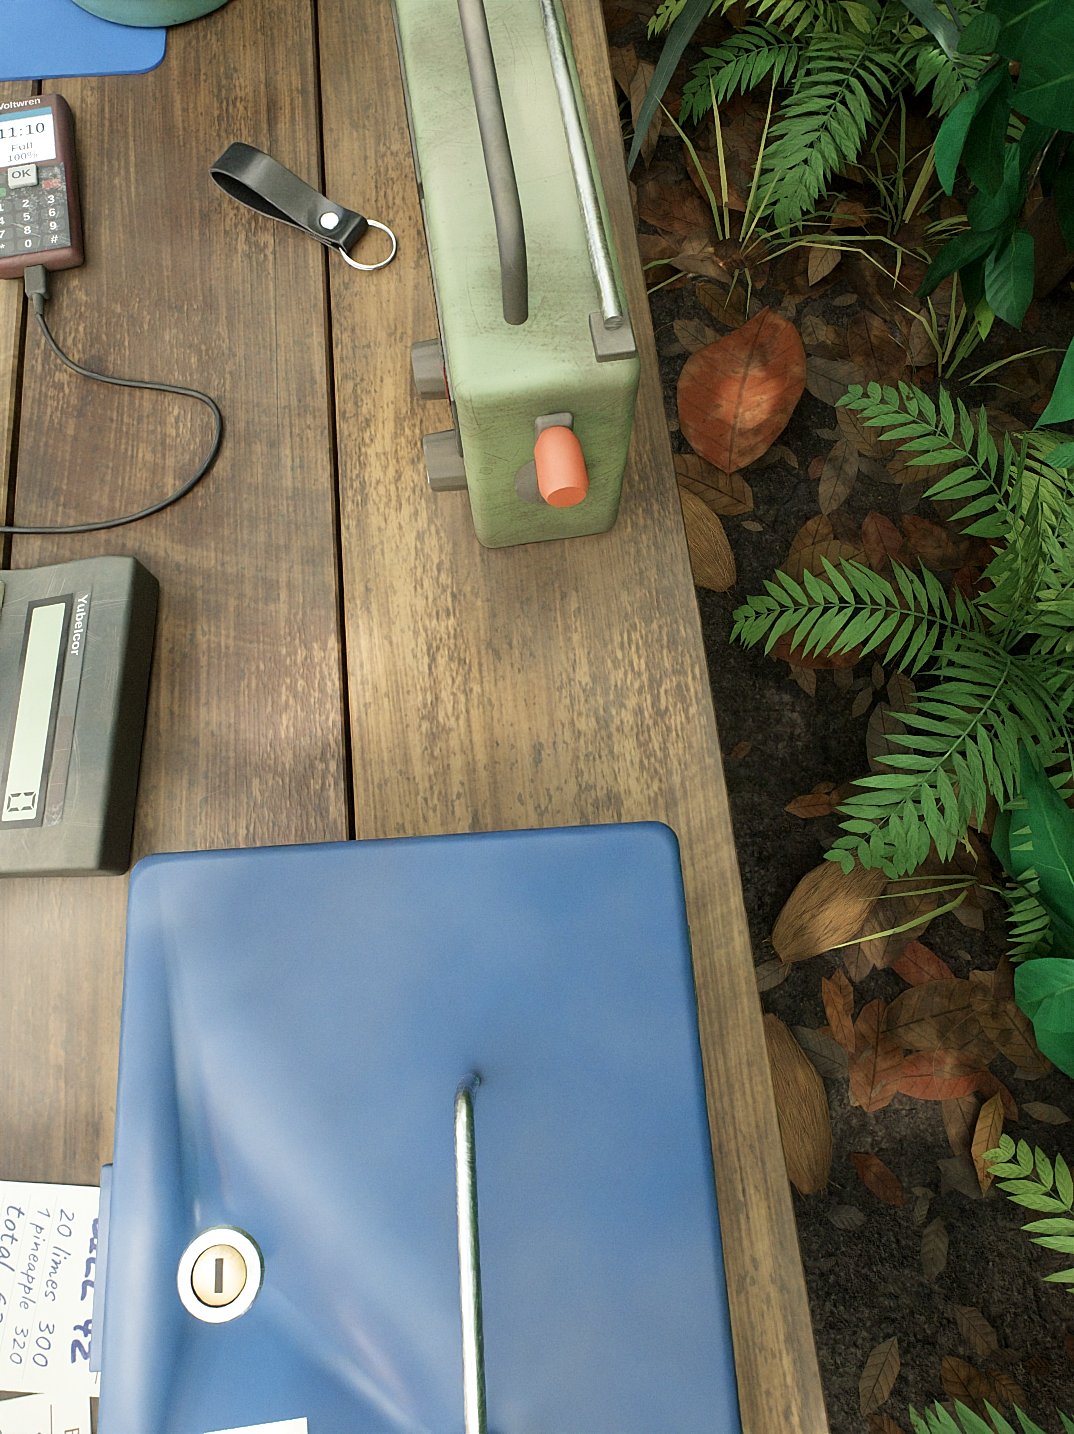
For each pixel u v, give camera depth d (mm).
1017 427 1338
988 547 1285
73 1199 358
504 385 314
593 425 340
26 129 489
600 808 401
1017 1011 1113
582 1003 297
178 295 477
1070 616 1159
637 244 485
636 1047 293
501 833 314
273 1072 292
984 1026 1108
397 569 433
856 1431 997
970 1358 1015
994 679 1046
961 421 981
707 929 386
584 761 407
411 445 451
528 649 421
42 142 487
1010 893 1116
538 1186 282
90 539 438
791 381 1310
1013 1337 1021
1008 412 1348
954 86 1262
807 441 1336
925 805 962
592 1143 286
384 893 307
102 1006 379
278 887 308
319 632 424
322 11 531
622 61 1438
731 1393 268
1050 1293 1032
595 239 315
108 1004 379
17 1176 361
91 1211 356
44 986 381
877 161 1409
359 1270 276
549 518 405
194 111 511
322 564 434
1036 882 1023
